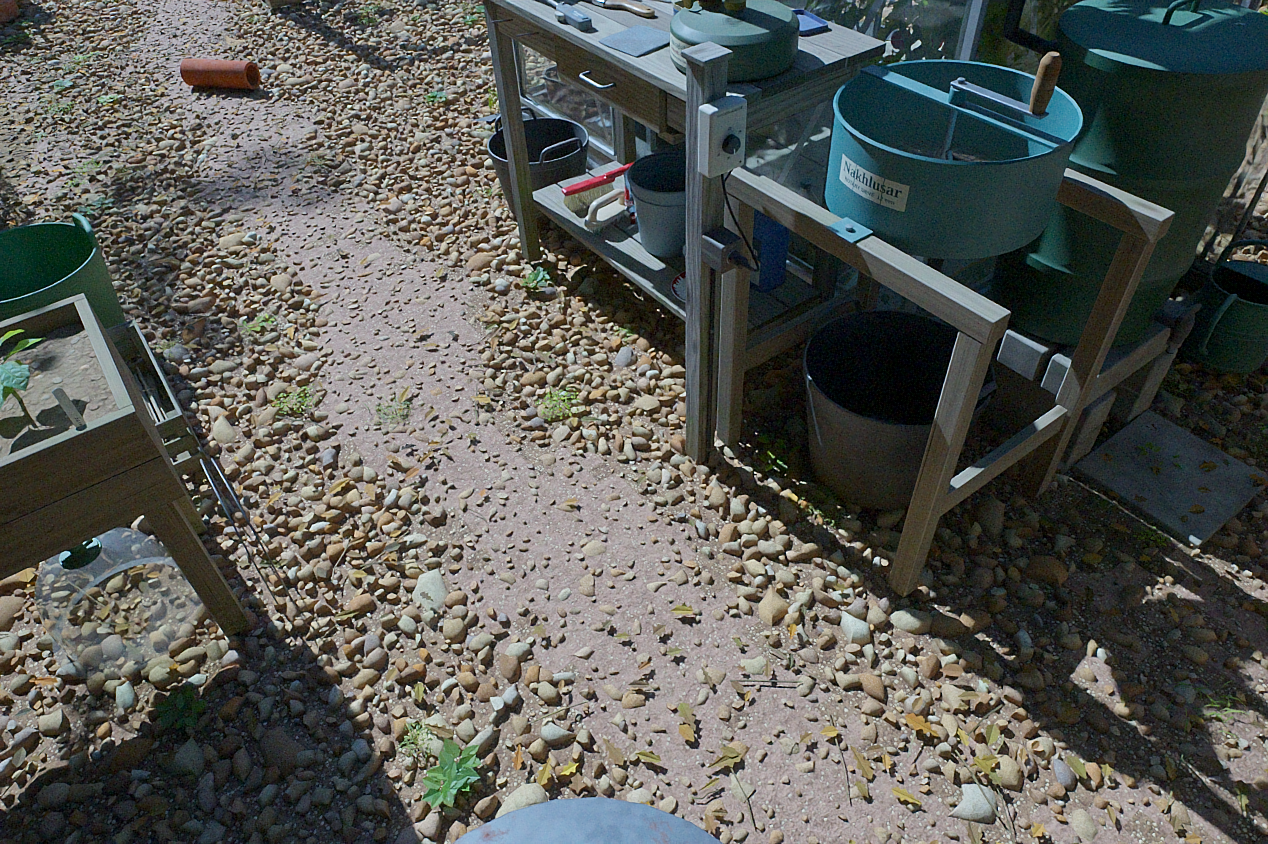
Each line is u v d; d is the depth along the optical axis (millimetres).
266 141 3333
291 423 2189
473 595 1778
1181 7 1548
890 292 2304
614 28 1841
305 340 2408
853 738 1515
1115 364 1791
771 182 1536
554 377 2249
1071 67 1550
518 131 2355
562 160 2640
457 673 1657
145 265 2756
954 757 1498
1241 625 1649
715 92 1417
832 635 1669
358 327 2443
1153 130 1484
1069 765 1448
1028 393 1935
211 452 2105
